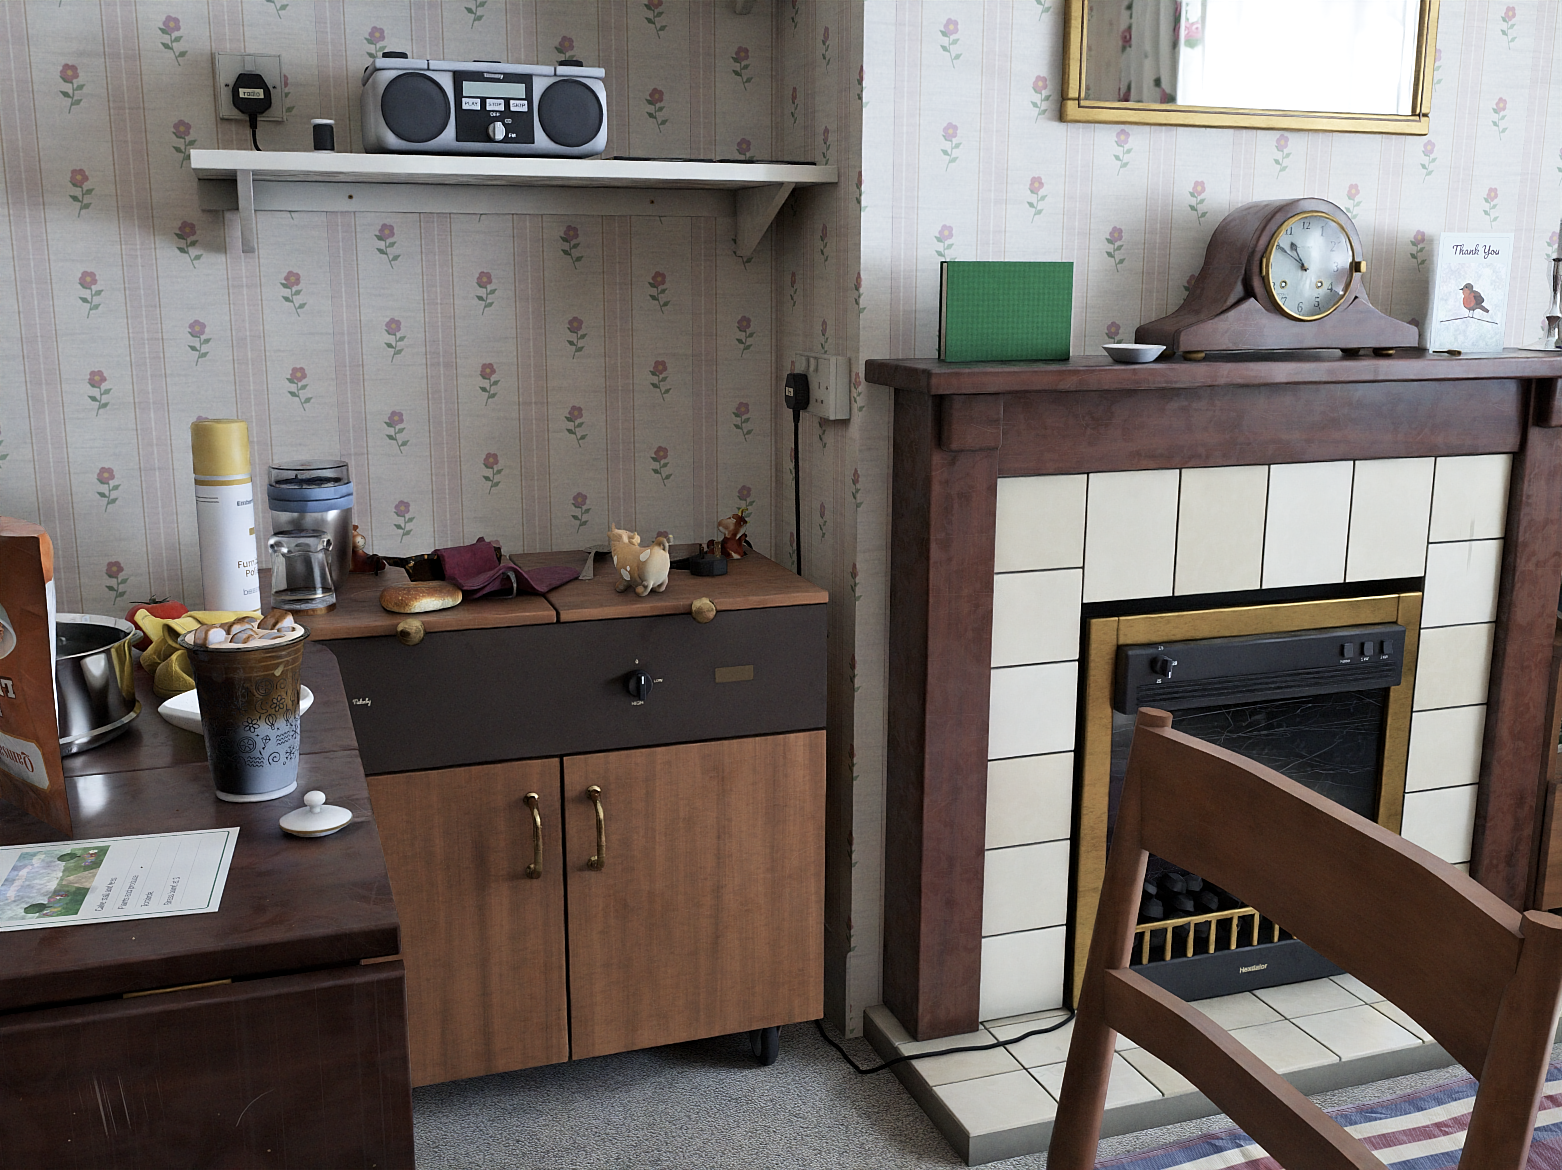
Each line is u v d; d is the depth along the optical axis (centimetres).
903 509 207.2
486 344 223.0
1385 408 221.4
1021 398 201.4
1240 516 218.3
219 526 156.3
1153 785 101.6
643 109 223.7
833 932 230.2
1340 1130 85.3
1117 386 195.1
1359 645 225.9
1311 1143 85.8
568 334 226.6
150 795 114.9
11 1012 93.3
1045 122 207.5
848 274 207.1
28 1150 86.0
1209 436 212.3
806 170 205.8
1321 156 223.1
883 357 206.5
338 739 128.6
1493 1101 71.2
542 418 227.9
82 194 201.6
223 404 212.6
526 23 215.8
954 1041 215.9
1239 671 219.5
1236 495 217.4
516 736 188.7
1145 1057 211.7
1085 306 215.2
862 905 222.7
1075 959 223.2
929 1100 204.6
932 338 208.4
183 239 206.7
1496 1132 71.0
